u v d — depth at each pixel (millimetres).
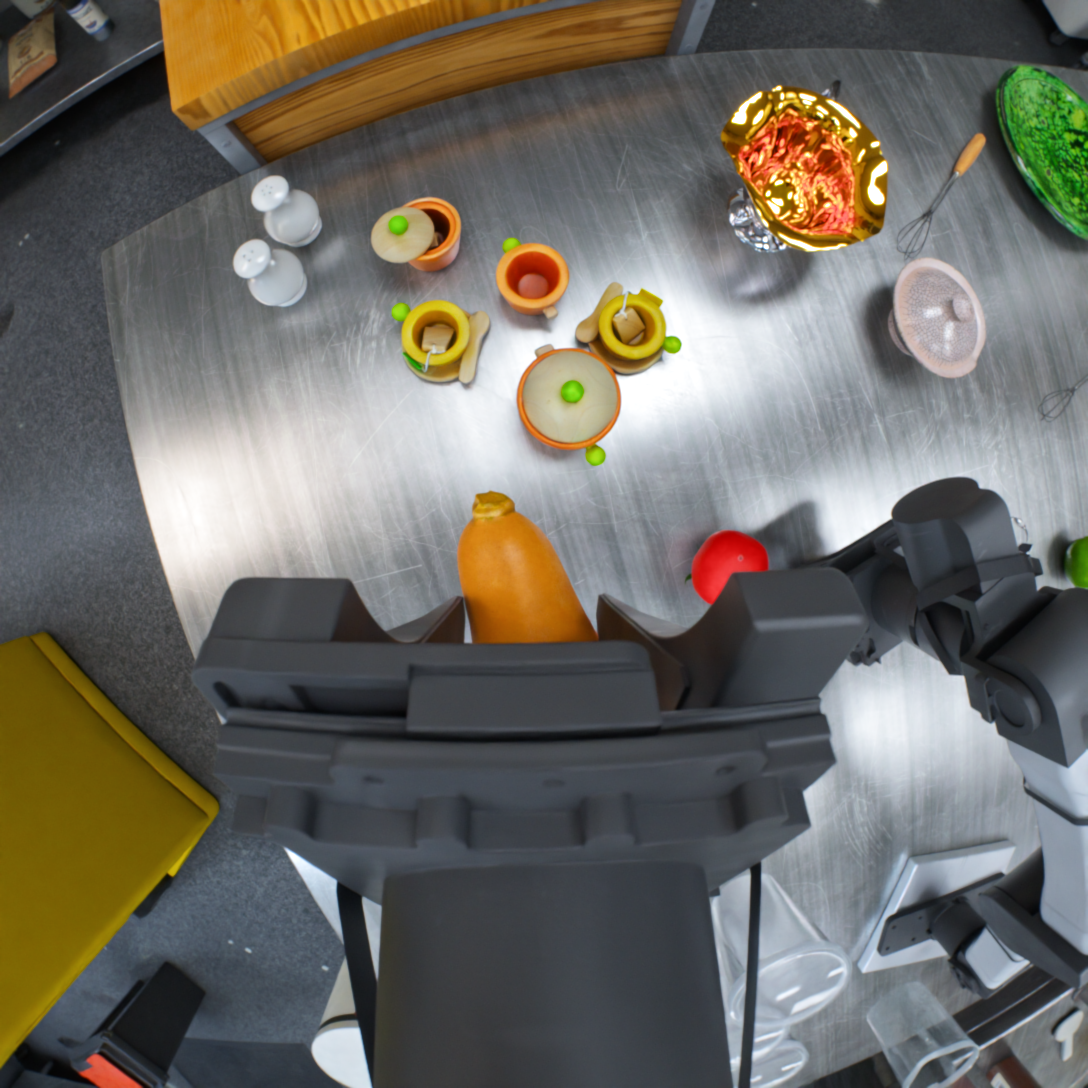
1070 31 1054
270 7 298
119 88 1173
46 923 696
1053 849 219
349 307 445
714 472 462
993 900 275
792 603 73
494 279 445
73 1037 1521
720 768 59
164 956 1450
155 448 451
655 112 431
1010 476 467
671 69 426
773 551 469
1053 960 207
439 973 59
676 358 453
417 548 464
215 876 1411
